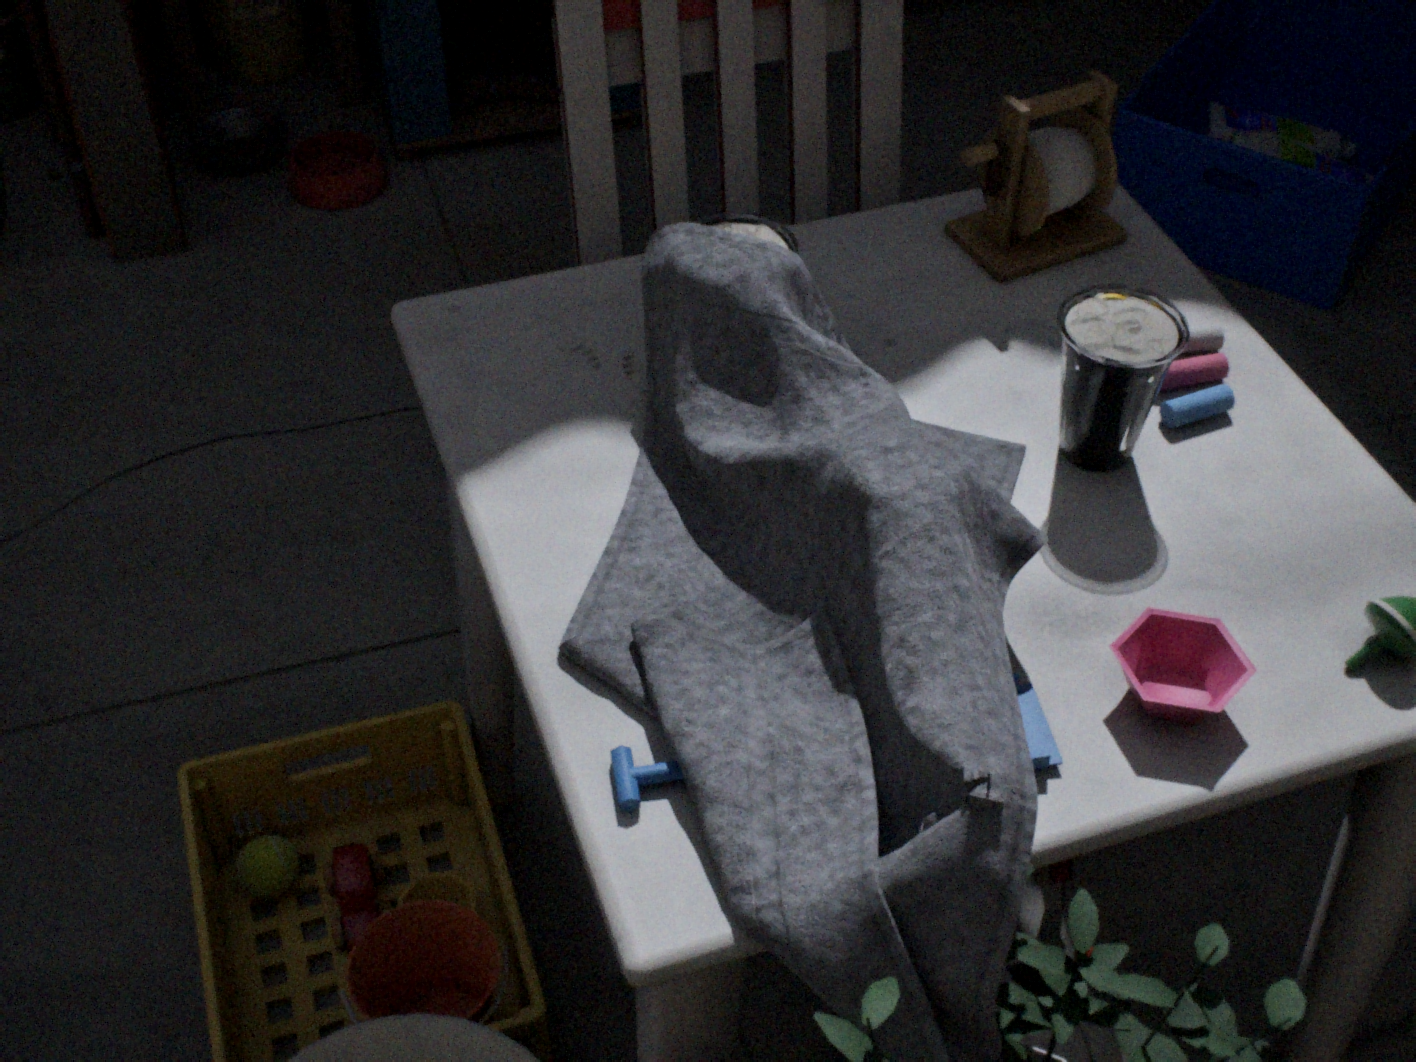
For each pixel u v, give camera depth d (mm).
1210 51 2951
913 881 976
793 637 1175
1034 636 1208
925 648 1047
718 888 1057
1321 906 1449
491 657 1737
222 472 2342
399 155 2887
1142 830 1104
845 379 1287
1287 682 1181
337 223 2765
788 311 1286
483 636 1708
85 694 2061
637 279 1501
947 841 966
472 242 2732
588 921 1847
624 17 1508
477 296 1480
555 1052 1737
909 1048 982
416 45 2737
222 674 2086
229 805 1834
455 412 1371
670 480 1312
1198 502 1308
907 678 1041
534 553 1260
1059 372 1417
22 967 1798
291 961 1792
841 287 1496
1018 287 1500
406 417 2428
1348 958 1430
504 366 1413
